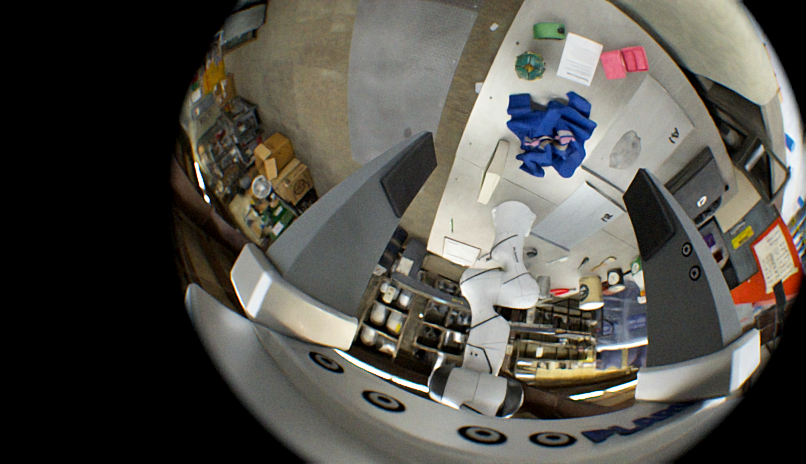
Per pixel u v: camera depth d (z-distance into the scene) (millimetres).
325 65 1232
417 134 66
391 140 1865
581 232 786
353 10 817
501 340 410
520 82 433
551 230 819
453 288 4791
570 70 376
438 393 246
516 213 710
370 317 3620
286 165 2354
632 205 61
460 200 809
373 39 1068
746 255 305
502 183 693
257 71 1050
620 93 375
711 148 341
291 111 1730
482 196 509
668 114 353
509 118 514
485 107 504
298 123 1893
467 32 1017
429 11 900
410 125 1692
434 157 76
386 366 2591
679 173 451
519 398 248
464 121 1574
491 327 426
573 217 733
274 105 1648
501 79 437
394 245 2931
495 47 1080
